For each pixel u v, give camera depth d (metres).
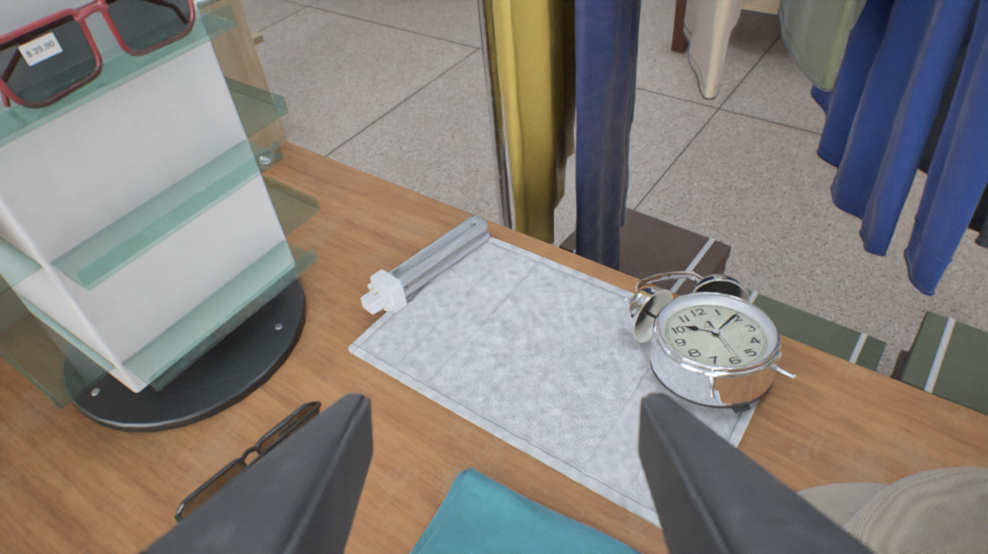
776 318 1.466
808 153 2.072
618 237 1.038
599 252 1.008
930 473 0.345
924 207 0.712
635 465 0.549
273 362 0.649
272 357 0.653
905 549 0.315
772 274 1.716
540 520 0.512
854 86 0.900
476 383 0.620
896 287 1.651
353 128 2.384
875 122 0.804
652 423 0.119
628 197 1.985
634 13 0.943
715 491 0.094
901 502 0.332
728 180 2.006
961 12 0.608
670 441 0.112
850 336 1.415
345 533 0.109
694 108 2.306
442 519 0.526
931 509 0.327
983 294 1.613
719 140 2.158
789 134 2.152
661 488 0.112
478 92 2.499
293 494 0.094
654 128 2.236
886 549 0.316
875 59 0.773
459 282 0.718
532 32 0.881
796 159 2.055
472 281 0.717
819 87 0.702
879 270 1.697
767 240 1.807
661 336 0.574
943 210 0.662
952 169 0.637
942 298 1.615
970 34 0.651
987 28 0.586
